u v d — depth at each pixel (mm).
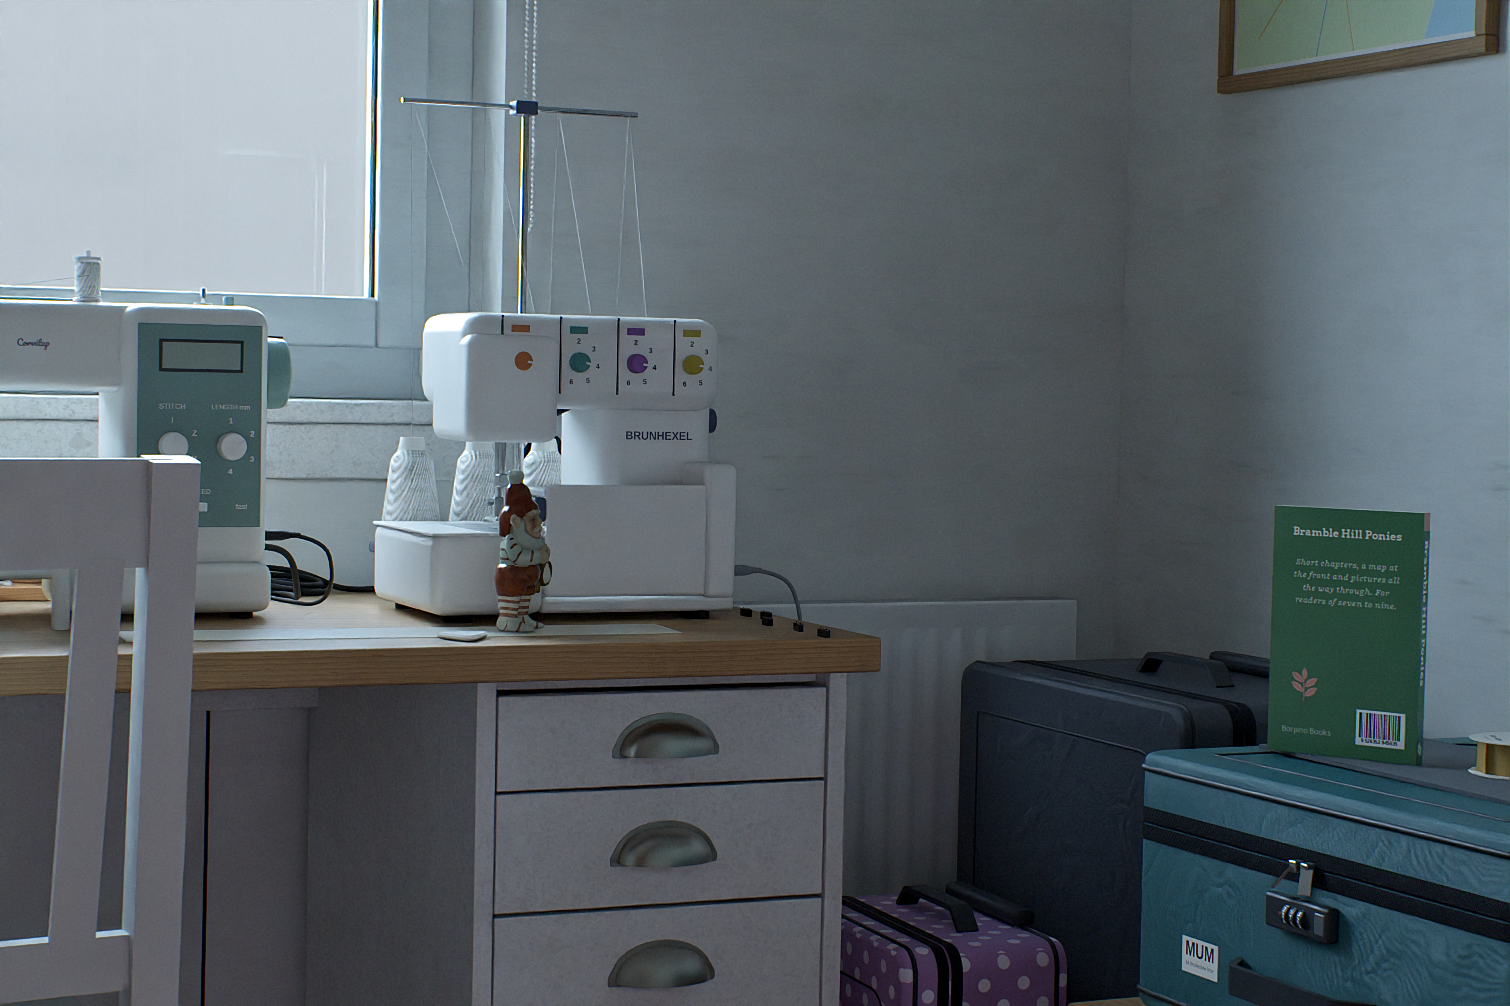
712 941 2484
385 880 2633
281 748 2921
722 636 2456
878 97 3172
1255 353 3069
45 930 2829
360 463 2928
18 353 2455
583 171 3027
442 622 2533
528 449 2995
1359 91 2894
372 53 3051
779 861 2508
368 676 2284
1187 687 2779
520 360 2548
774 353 3135
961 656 3152
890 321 3194
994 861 2927
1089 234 3298
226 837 2902
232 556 2527
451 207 3081
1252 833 2078
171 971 1959
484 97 3049
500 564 2449
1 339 2448
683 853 2439
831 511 3176
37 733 2815
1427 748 2235
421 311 3053
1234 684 2815
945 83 3207
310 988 2888
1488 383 2703
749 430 3127
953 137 3215
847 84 3155
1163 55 3243
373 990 2671
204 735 2886
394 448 2943
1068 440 3302
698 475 2630
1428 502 2789
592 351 2590
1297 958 2025
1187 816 2160
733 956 2494
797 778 2582
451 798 2444
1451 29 2742
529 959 2412
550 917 2418
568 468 2715
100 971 1943
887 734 3118
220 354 2507
